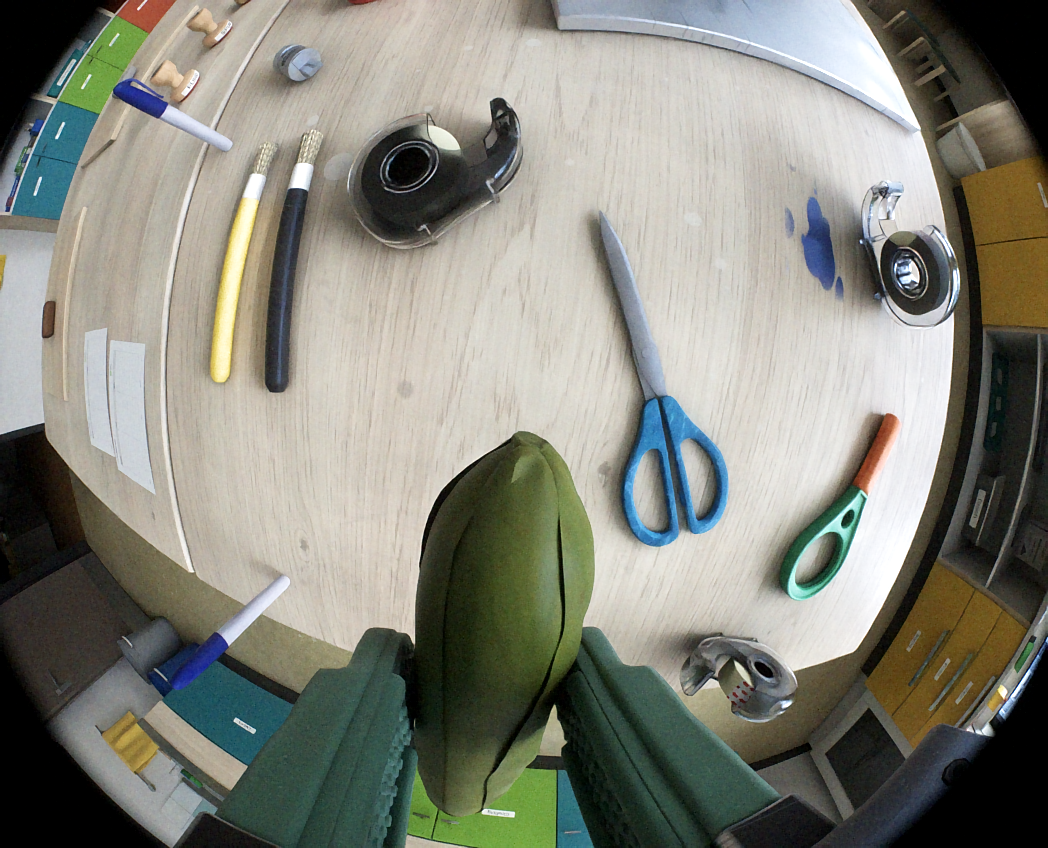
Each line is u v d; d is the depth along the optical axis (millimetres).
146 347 203
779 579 195
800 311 172
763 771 897
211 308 194
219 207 183
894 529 185
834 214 160
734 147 160
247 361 197
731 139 160
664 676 211
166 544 231
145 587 1066
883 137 138
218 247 187
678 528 194
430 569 56
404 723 54
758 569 195
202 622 1026
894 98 111
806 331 173
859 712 713
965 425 673
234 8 142
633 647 207
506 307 183
